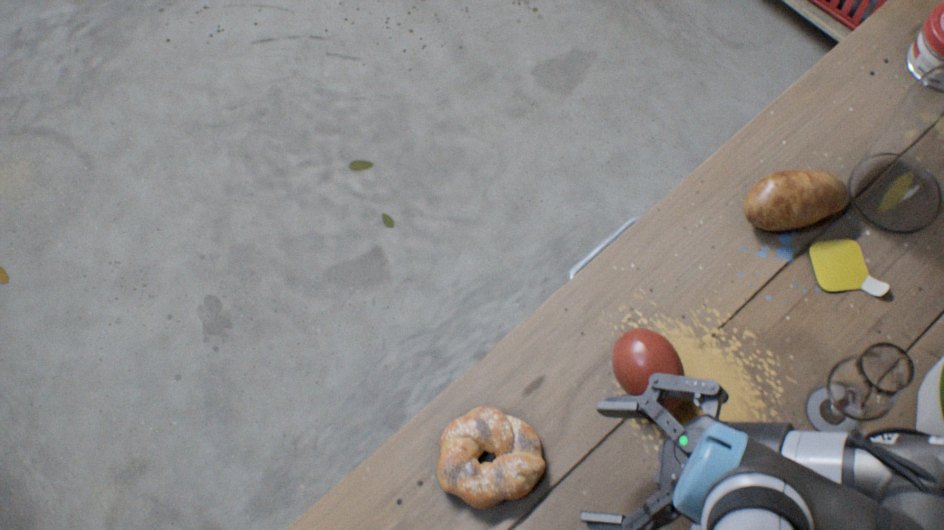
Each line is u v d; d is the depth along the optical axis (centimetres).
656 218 93.6
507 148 197.6
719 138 198.1
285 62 207.5
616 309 89.6
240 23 212.2
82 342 180.6
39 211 192.7
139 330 181.5
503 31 210.4
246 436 172.6
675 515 72.6
